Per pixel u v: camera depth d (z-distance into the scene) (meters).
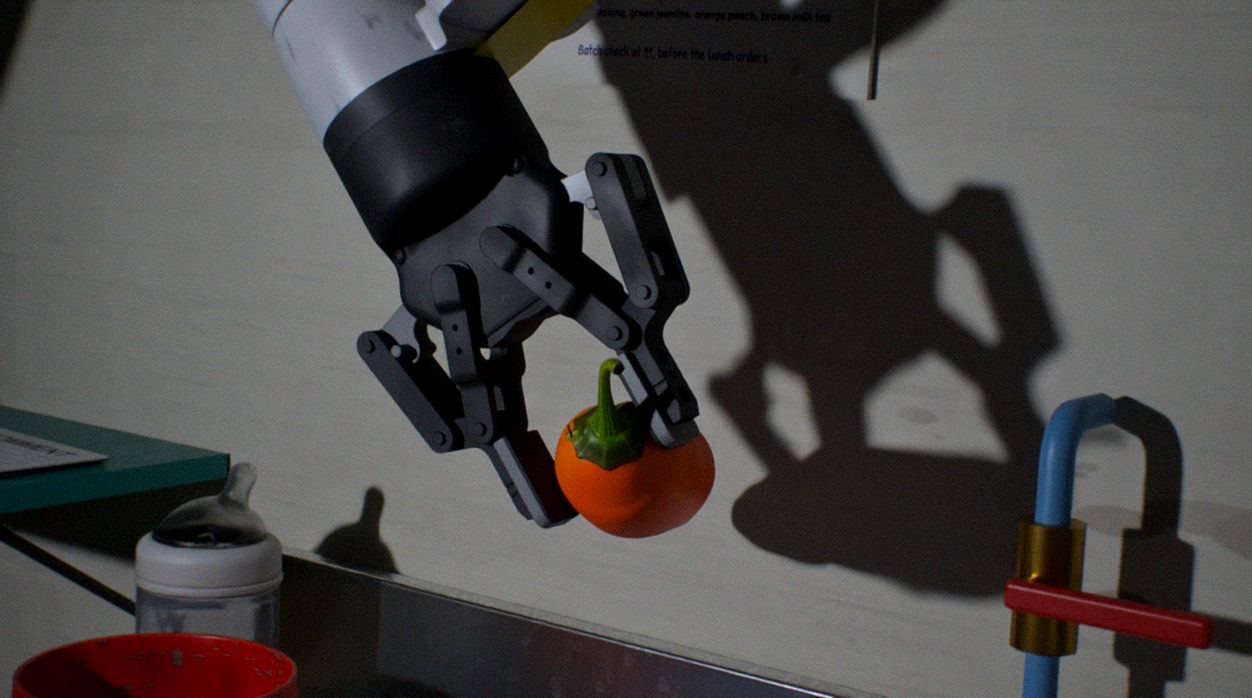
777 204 0.833
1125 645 0.749
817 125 0.818
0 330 1.191
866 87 0.796
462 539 0.963
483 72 0.691
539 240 0.677
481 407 0.693
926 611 0.802
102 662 0.866
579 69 0.888
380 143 0.677
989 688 0.787
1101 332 0.746
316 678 1.005
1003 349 0.772
